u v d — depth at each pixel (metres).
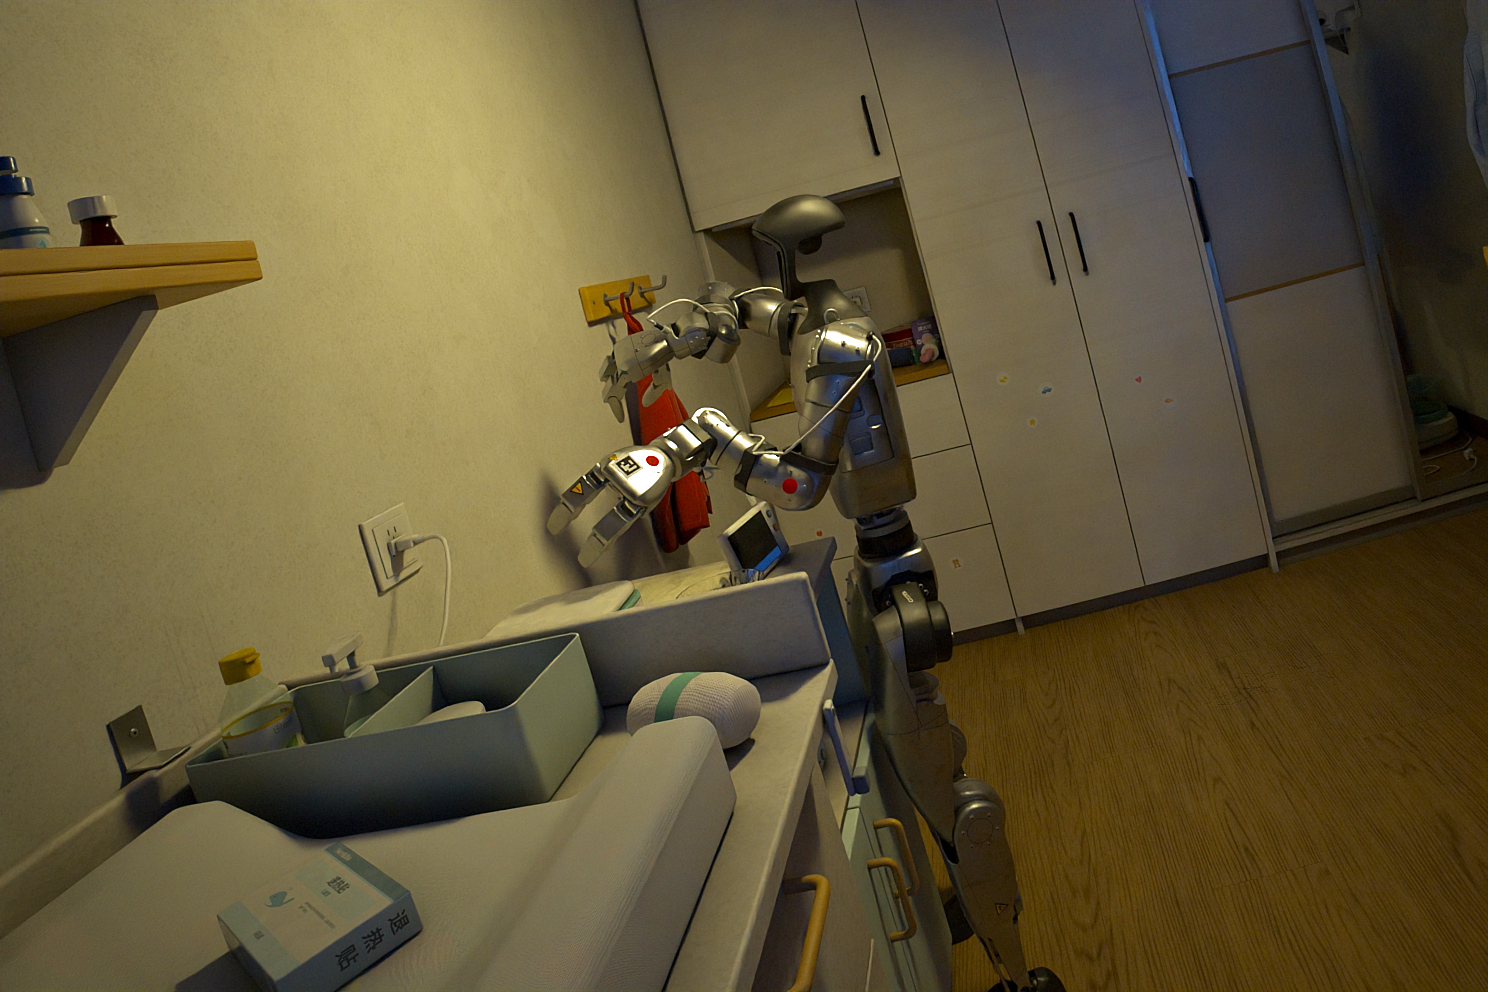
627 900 0.428
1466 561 2.335
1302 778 1.701
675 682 0.689
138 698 0.693
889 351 2.784
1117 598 2.678
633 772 0.534
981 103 2.585
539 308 1.609
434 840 0.581
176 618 0.749
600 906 0.415
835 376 1.233
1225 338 2.584
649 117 2.521
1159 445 2.605
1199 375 2.593
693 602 0.789
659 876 0.462
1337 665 2.048
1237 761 1.811
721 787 0.574
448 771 0.643
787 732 0.684
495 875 0.526
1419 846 1.442
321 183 1.100
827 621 1.421
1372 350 2.623
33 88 0.734
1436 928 1.274
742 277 2.969
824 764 1.256
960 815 1.287
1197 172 2.621
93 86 0.796
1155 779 1.828
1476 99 2.035
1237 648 2.254
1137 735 2.002
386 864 0.562
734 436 1.227
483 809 0.643
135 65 0.850
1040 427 2.615
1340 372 2.630
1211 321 2.585
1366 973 1.235
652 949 0.433
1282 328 2.631
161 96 0.875
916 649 1.266
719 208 2.624
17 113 0.714
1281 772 1.737
